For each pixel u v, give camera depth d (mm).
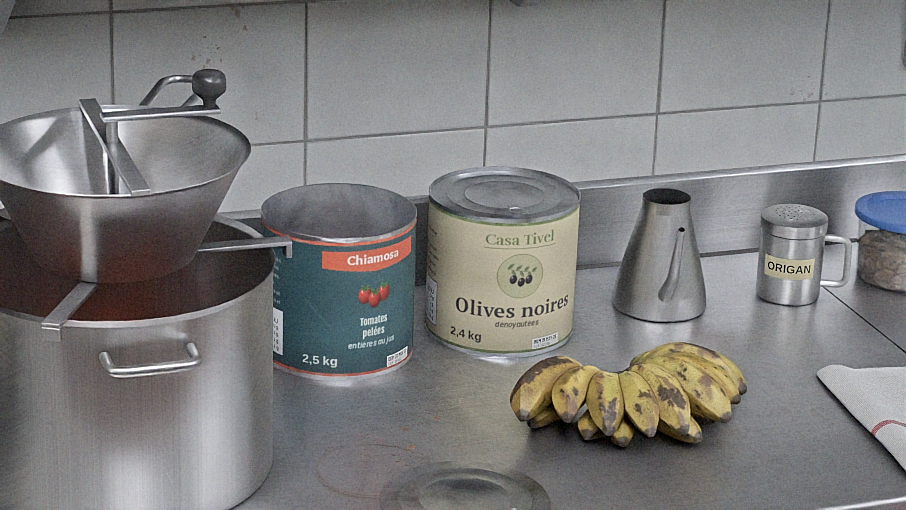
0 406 1869
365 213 2285
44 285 2064
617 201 2474
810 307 2407
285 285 2172
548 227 2217
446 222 2231
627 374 2083
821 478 2031
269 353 1949
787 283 2396
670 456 2062
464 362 2243
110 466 1859
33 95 2225
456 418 2122
